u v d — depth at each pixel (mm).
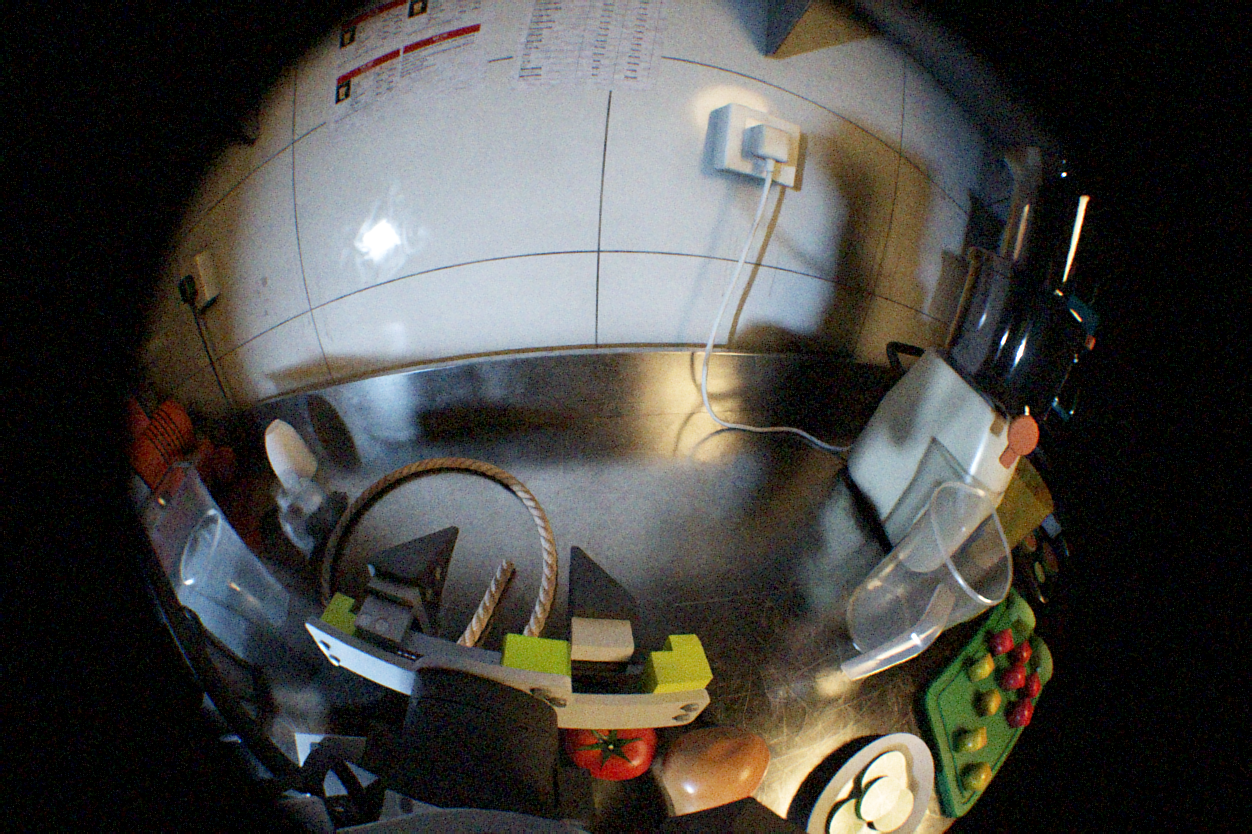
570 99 182
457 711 57
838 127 206
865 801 79
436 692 61
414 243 248
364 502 276
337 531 233
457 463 331
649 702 89
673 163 251
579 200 267
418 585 100
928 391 239
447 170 204
